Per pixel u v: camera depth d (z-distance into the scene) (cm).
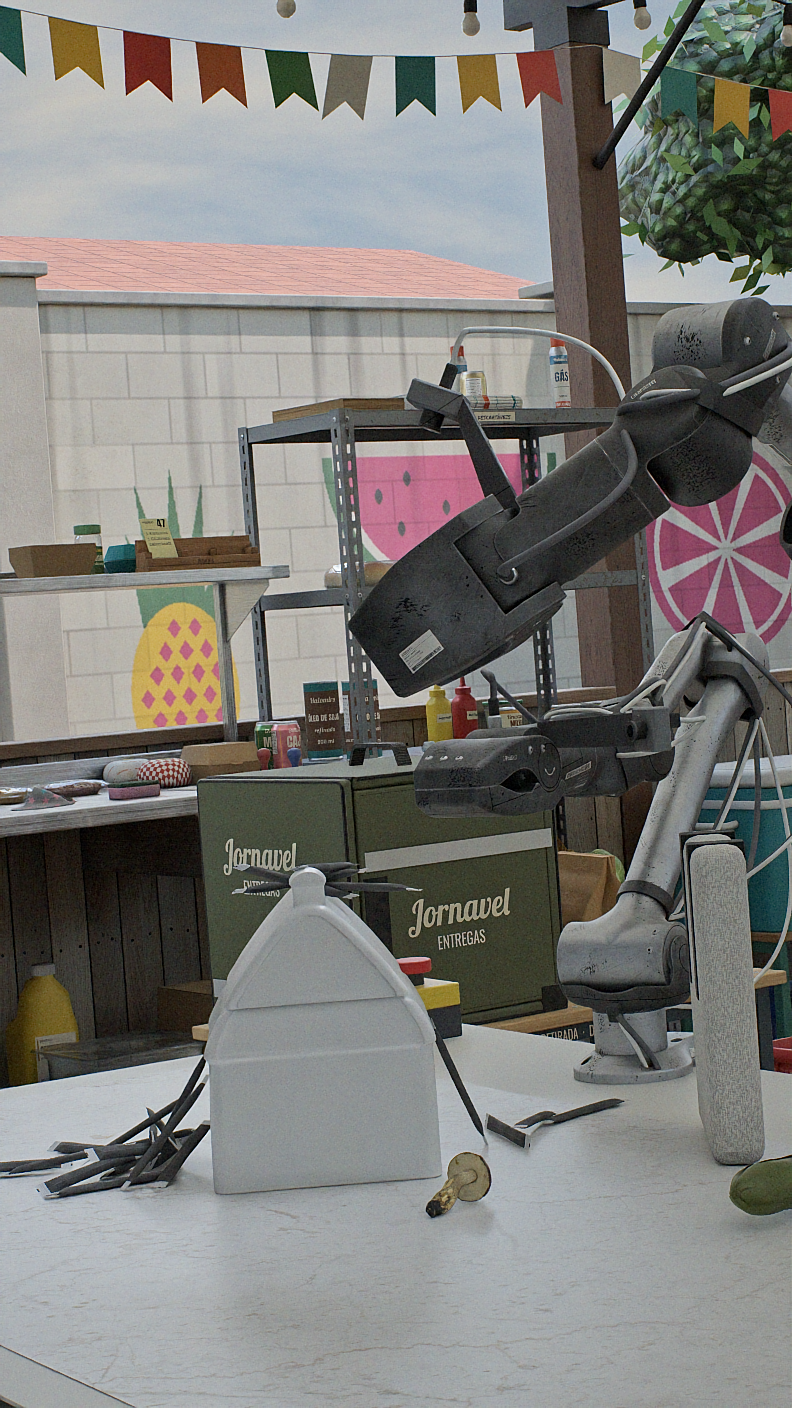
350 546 585.1
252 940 207.4
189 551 585.8
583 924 233.0
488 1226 177.1
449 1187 182.3
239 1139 193.1
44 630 1099.8
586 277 689.8
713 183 1240.9
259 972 192.9
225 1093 192.9
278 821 416.5
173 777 573.1
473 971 415.7
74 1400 143.4
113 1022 600.8
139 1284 168.1
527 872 422.8
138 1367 148.7
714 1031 189.6
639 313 1314.0
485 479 170.1
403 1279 164.4
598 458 164.8
